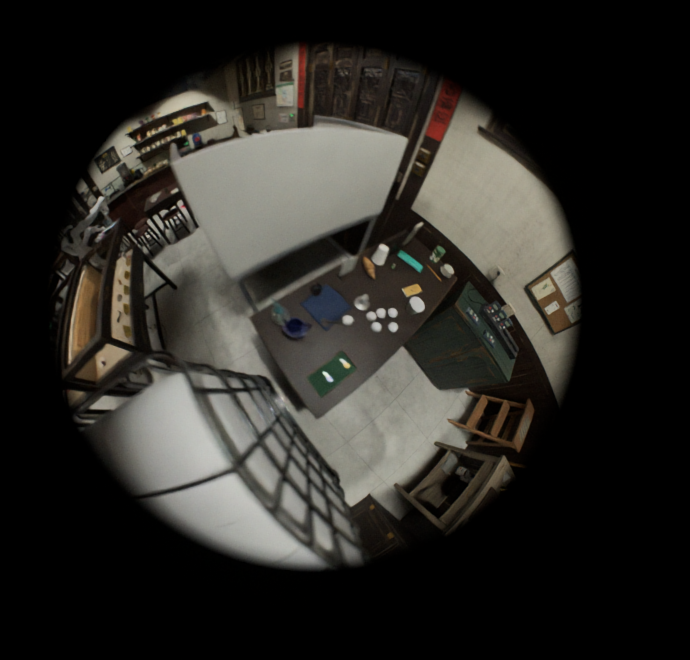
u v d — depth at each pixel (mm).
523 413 610
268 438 585
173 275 1843
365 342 807
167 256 1996
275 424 739
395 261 1064
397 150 682
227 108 1953
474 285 963
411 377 1454
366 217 1117
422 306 833
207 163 339
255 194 532
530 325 623
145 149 1585
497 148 354
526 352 684
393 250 1112
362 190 845
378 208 1096
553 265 372
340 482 1000
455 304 860
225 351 1482
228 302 1714
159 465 225
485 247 763
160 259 1969
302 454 734
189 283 1798
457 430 1170
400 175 940
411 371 1481
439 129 537
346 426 1248
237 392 600
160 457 237
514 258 608
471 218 752
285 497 337
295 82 867
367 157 647
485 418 1128
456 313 876
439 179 778
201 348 1470
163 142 1697
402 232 1225
